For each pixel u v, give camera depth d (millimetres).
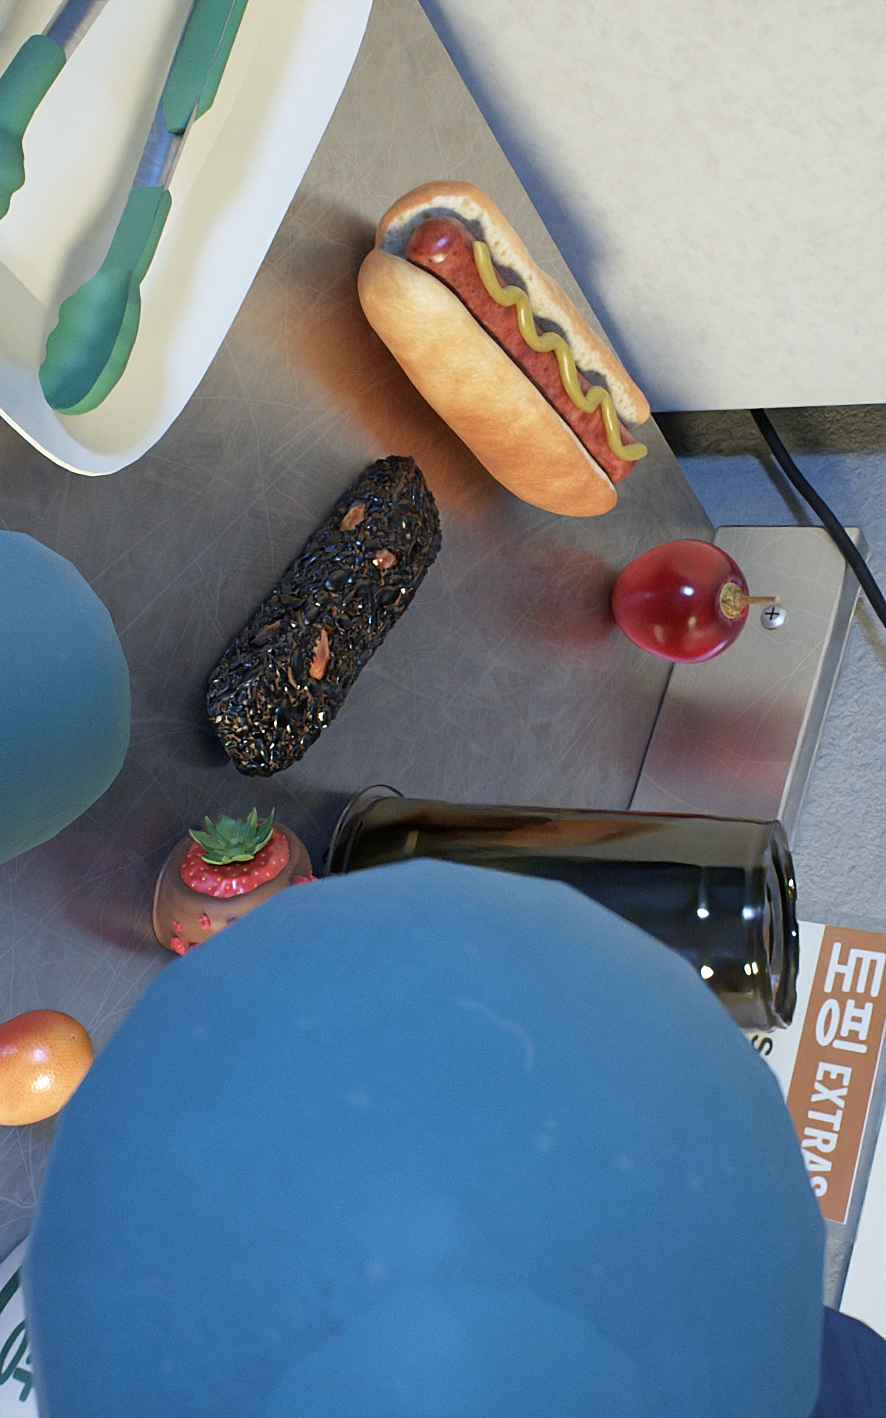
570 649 667
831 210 639
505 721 628
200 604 478
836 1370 57
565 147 658
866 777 697
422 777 582
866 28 559
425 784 584
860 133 600
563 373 557
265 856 459
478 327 517
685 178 651
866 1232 597
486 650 613
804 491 756
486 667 613
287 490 508
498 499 613
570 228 700
